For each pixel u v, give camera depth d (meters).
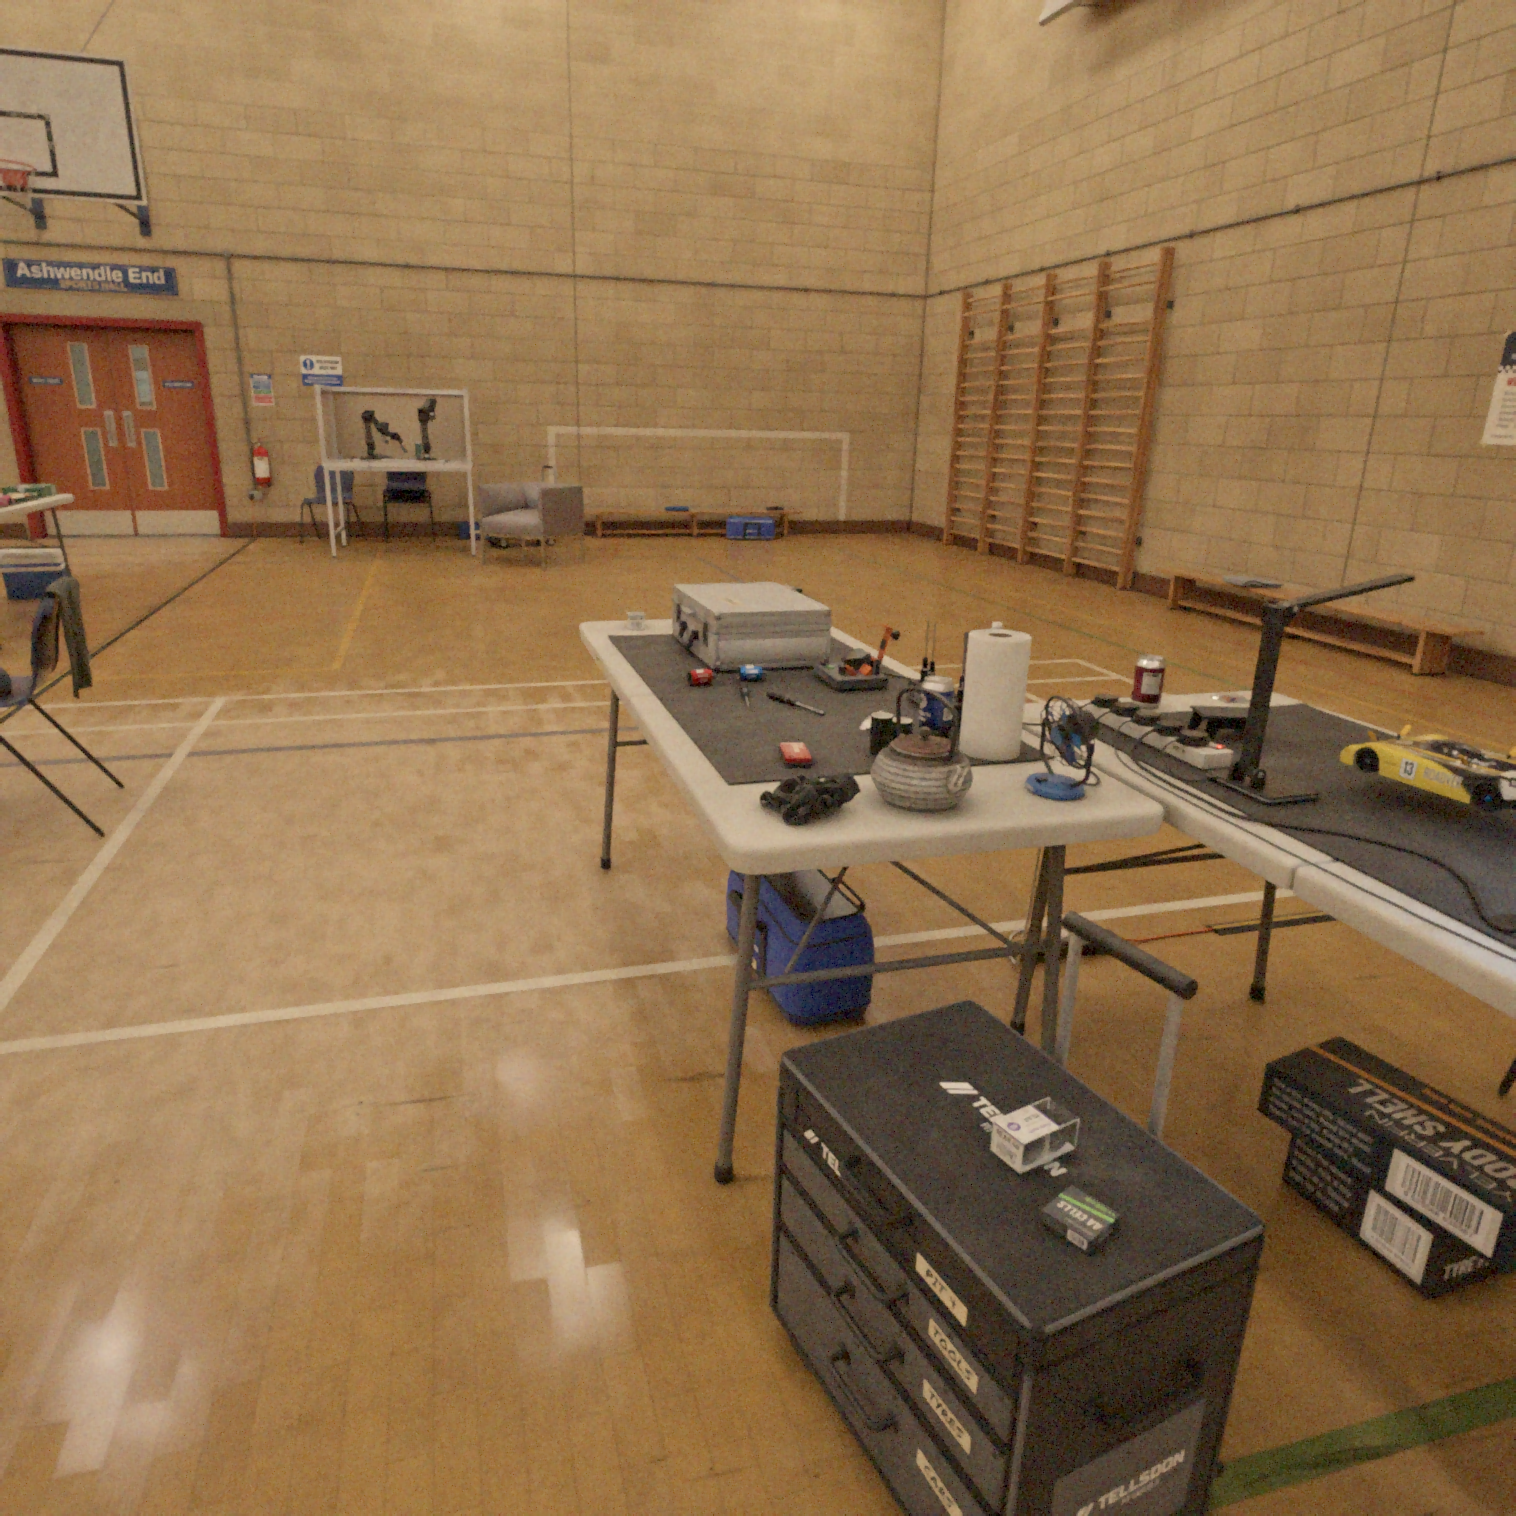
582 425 11.932
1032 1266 1.102
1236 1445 1.452
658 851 3.393
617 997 2.535
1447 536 6.257
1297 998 2.604
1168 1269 1.106
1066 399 9.929
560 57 10.800
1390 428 6.582
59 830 3.444
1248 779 1.841
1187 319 8.278
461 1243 1.773
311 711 4.868
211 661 5.776
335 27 10.200
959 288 11.737
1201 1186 1.225
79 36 9.685
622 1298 1.670
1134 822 1.720
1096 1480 1.153
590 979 2.611
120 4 9.698
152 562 9.355
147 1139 2.006
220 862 3.232
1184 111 8.164
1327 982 2.683
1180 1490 1.251
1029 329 10.464
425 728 4.649
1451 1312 1.682
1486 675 6.053
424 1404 1.484
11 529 10.672
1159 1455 1.203
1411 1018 2.527
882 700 2.361
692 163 11.441
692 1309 1.653
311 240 10.669
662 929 2.877
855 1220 1.328
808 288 12.155
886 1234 1.262
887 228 12.224
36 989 2.509
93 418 10.749
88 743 4.333
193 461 11.113
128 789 3.826
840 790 1.656
